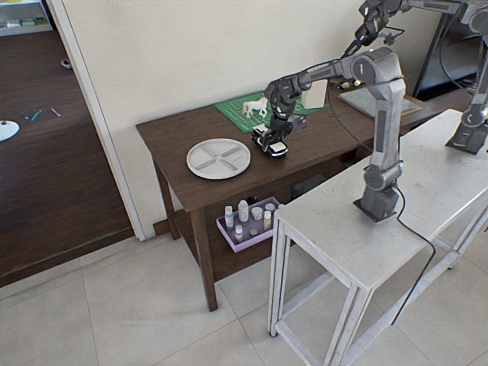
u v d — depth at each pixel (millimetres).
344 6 1606
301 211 937
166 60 1335
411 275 1640
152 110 1431
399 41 1935
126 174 1556
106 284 1651
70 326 1492
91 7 1116
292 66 1662
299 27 1550
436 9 1019
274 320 1310
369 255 813
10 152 2596
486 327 1443
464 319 1469
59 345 1431
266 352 1376
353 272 777
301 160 1174
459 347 1381
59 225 1974
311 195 987
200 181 1101
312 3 1511
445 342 1396
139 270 1708
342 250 827
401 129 1342
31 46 4610
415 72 2180
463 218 1921
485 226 1872
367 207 916
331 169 1991
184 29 1300
